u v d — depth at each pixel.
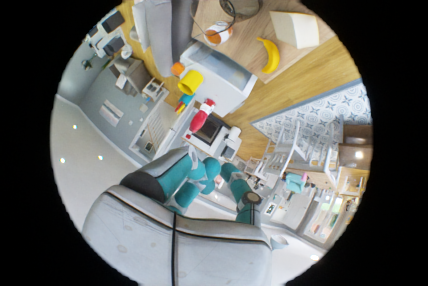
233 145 3.849
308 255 1.445
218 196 5.875
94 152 1.752
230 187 0.117
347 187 1.819
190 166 0.075
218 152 3.688
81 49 1.258
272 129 2.320
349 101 0.652
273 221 3.952
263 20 0.232
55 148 0.619
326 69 0.657
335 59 0.486
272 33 0.261
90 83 2.680
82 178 0.918
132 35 0.763
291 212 3.980
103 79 2.938
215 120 3.569
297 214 3.632
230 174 0.127
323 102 0.995
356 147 0.581
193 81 0.555
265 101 1.733
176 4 0.269
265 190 4.433
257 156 4.681
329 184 1.021
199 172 0.098
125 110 3.134
